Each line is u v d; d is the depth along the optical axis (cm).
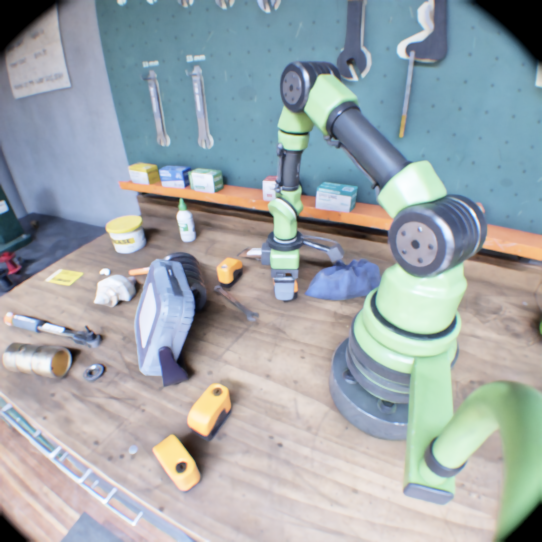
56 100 99.0
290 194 50.6
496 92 48.9
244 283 72.2
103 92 88.9
